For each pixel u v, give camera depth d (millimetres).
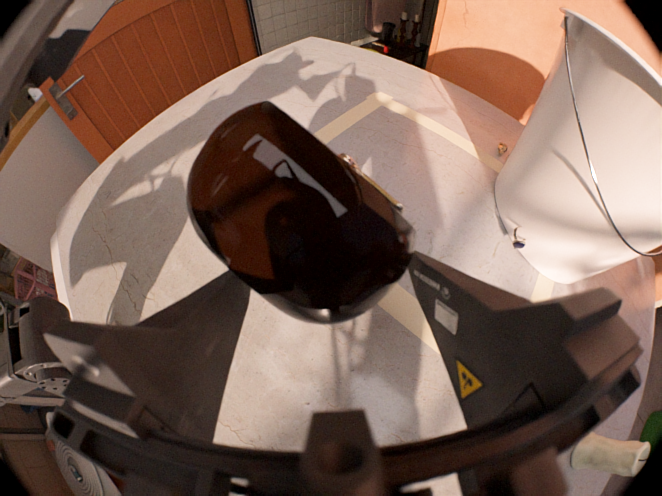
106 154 694
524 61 328
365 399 201
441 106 385
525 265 248
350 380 209
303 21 977
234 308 90
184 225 289
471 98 406
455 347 73
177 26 568
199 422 60
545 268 228
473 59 420
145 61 584
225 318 83
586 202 138
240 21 728
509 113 457
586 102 100
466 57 428
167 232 286
